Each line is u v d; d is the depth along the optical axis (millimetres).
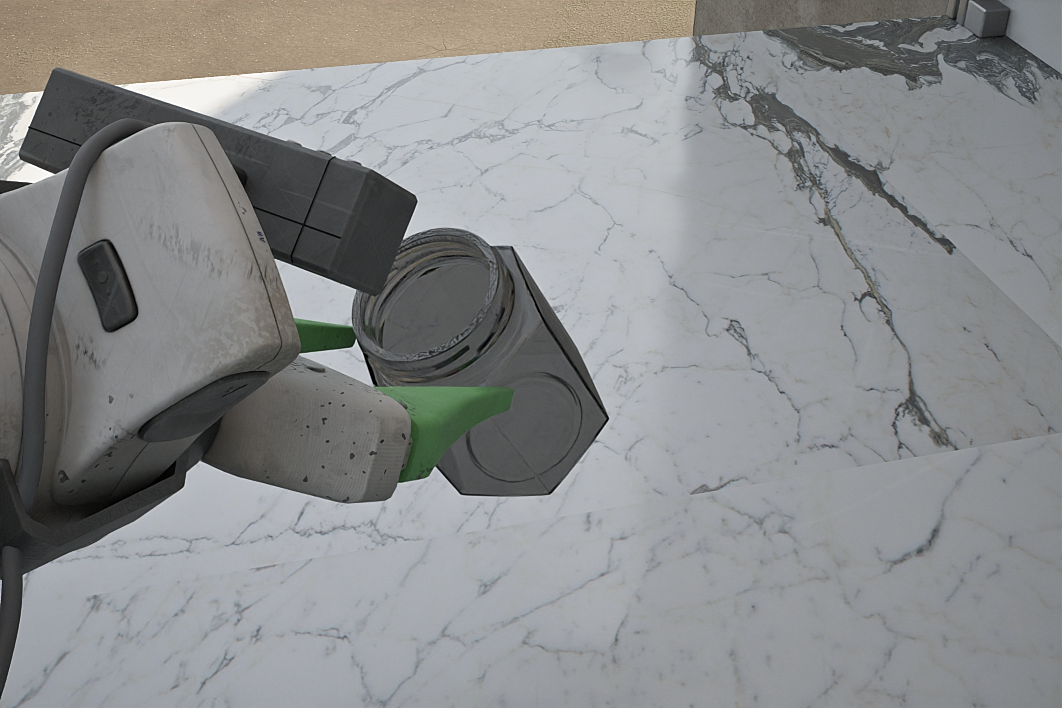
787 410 858
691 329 926
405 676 676
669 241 1018
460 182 1082
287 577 728
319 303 938
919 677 685
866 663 692
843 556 753
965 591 735
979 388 882
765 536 764
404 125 1159
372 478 409
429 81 1230
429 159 1111
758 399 866
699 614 715
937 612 721
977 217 1061
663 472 806
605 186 1083
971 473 814
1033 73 1284
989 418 857
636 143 1145
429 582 728
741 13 1989
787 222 1046
